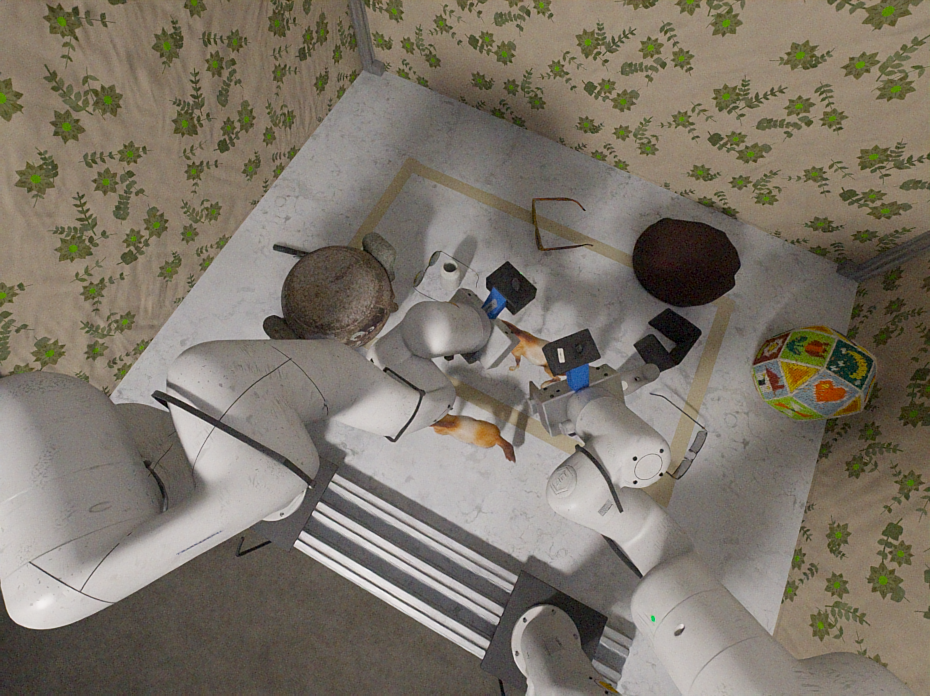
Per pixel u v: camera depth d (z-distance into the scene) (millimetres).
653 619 334
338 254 798
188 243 890
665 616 327
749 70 740
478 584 788
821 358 750
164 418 515
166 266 865
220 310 943
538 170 1072
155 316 898
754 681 266
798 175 864
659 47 779
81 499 249
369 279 786
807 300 976
